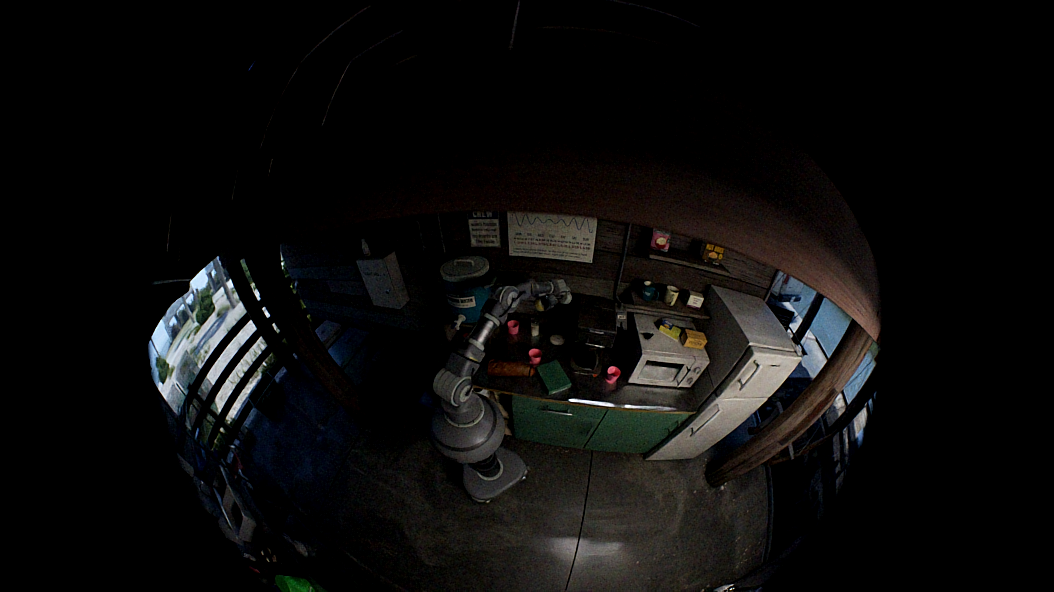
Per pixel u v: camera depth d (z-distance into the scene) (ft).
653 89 0.386
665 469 4.668
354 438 5.648
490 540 3.682
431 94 0.554
